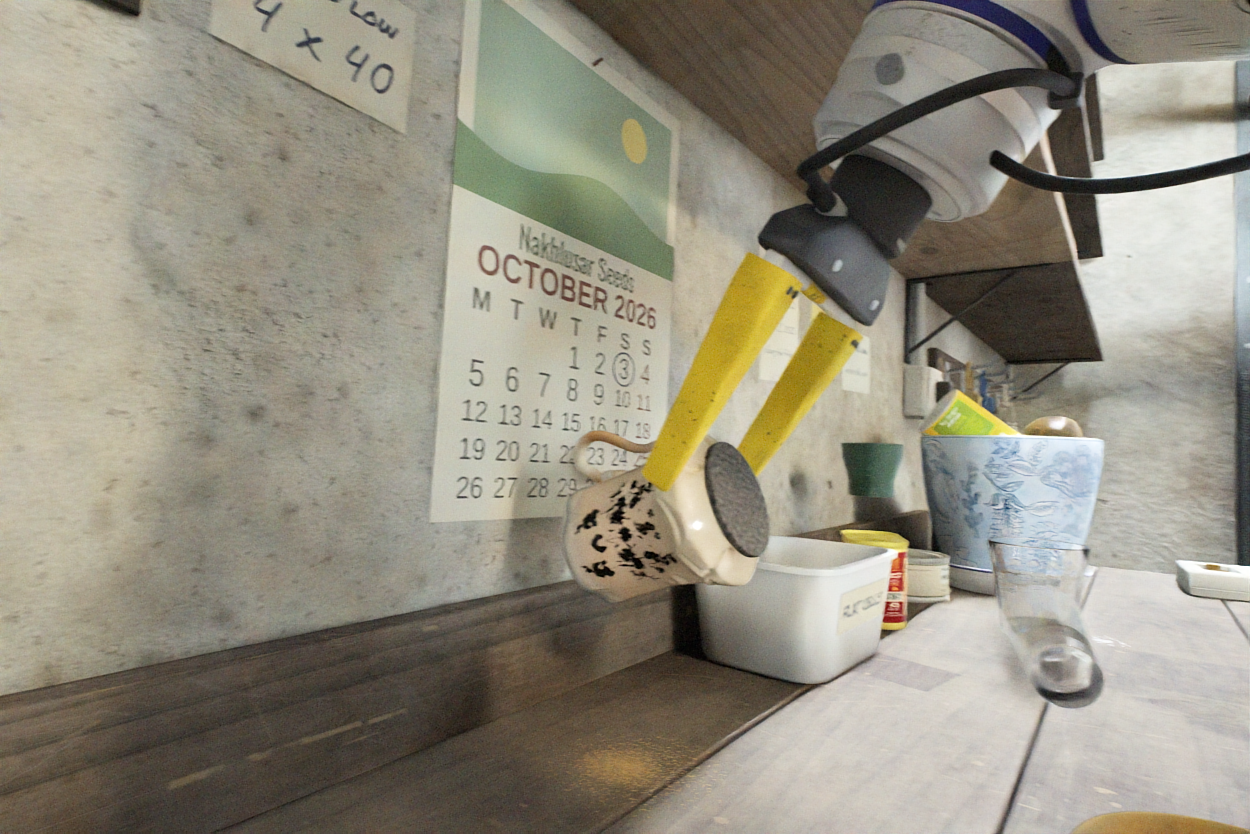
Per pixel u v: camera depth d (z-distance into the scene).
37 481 0.255
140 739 0.262
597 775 0.345
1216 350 1.995
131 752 0.260
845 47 0.531
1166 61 0.269
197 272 0.298
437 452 0.395
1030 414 2.261
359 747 0.336
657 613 0.545
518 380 0.447
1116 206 2.155
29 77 0.253
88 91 0.267
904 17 0.298
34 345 0.254
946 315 1.481
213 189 0.303
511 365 0.442
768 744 0.389
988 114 0.291
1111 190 0.281
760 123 0.657
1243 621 0.751
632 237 0.548
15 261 0.250
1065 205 1.698
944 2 0.287
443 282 0.403
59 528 0.260
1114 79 2.177
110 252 0.272
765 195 0.755
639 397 0.556
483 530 0.428
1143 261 2.107
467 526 0.418
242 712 0.292
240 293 0.312
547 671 0.443
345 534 0.353
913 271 1.159
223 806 0.286
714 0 0.481
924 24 0.291
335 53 0.346
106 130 0.271
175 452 0.291
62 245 0.260
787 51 0.539
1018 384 2.286
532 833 0.292
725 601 0.519
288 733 0.308
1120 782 0.359
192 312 0.296
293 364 0.331
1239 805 0.339
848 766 0.365
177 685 0.272
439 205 0.401
